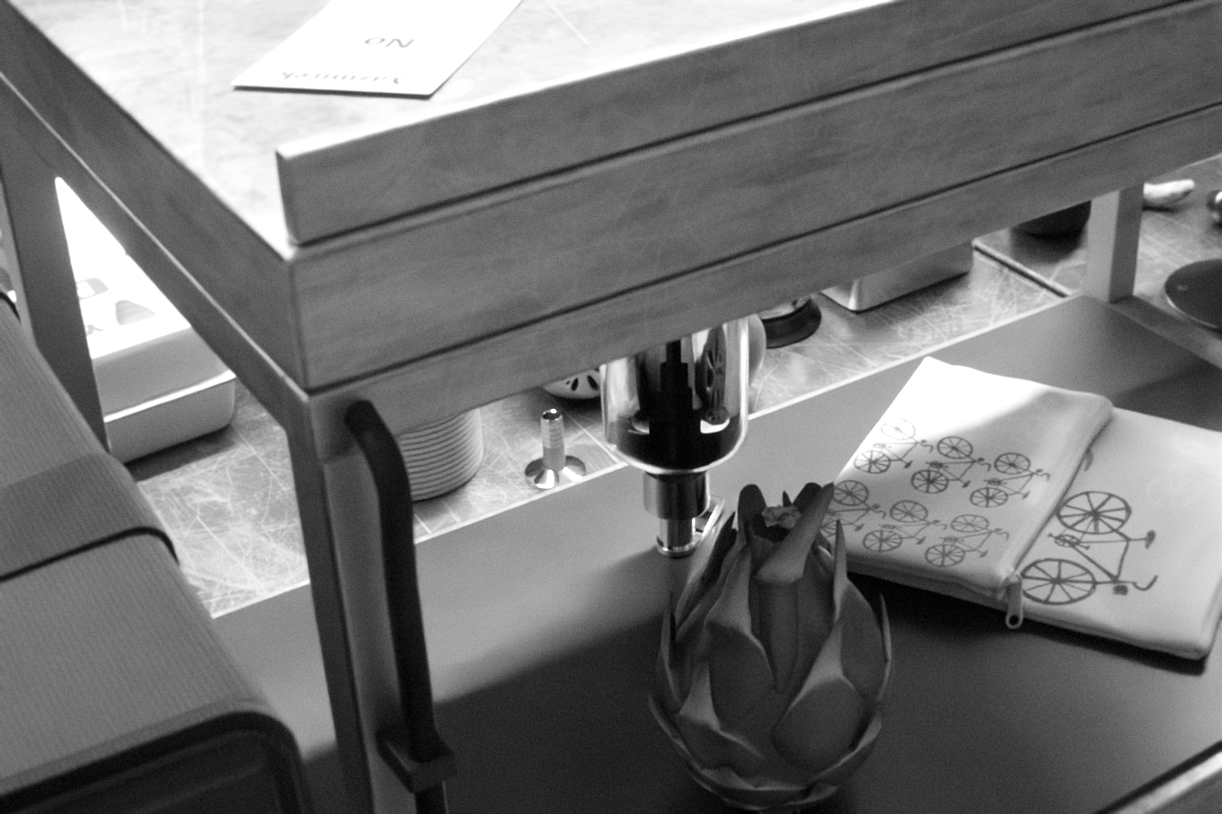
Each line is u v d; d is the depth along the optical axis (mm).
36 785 358
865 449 902
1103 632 792
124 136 486
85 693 385
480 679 790
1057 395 938
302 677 795
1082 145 522
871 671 669
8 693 386
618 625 819
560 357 450
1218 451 899
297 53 507
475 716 770
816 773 677
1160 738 738
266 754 385
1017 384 950
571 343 450
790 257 477
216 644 400
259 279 417
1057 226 1228
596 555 866
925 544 830
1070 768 726
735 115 450
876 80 470
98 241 1534
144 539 435
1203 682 767
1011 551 823
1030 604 806
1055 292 1179
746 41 442
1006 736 744
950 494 874
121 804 370
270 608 839
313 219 400
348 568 445
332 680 477
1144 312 1056
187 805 381
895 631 807
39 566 426
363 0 544
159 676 390
